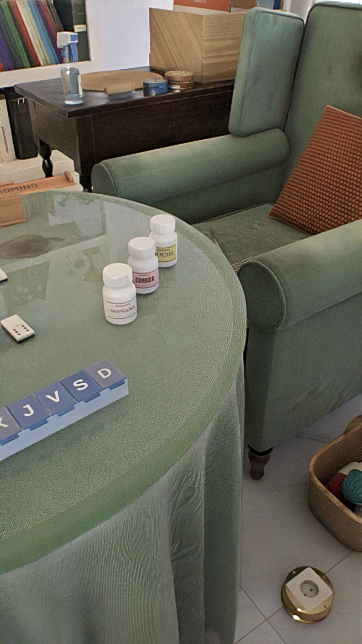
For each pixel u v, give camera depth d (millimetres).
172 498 574
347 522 1120
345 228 1074
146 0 3566
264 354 1077
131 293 652
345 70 1463
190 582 705
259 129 1613
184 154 1476
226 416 624
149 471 484
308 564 1156
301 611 1036
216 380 587
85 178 1555
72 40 1329
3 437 487
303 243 1019
